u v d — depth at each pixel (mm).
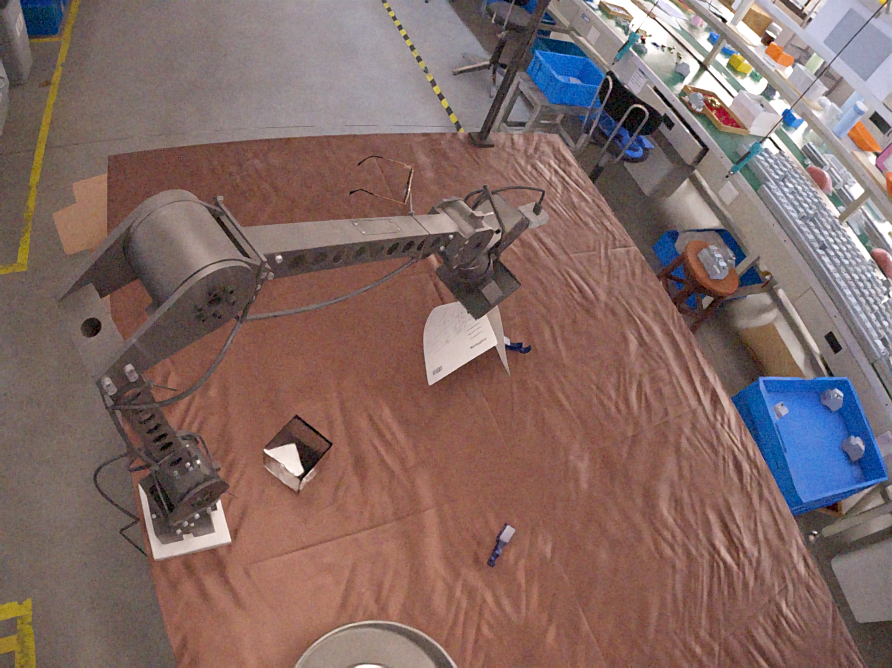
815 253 1982
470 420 1008
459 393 1033
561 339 1187
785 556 1051
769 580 1004
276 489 828
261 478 830
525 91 2719
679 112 2470
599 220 1474
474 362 1082
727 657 879
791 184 2283
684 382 1238
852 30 2079
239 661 667
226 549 751
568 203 1471
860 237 2432
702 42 3302
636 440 1101
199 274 322
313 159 1260
